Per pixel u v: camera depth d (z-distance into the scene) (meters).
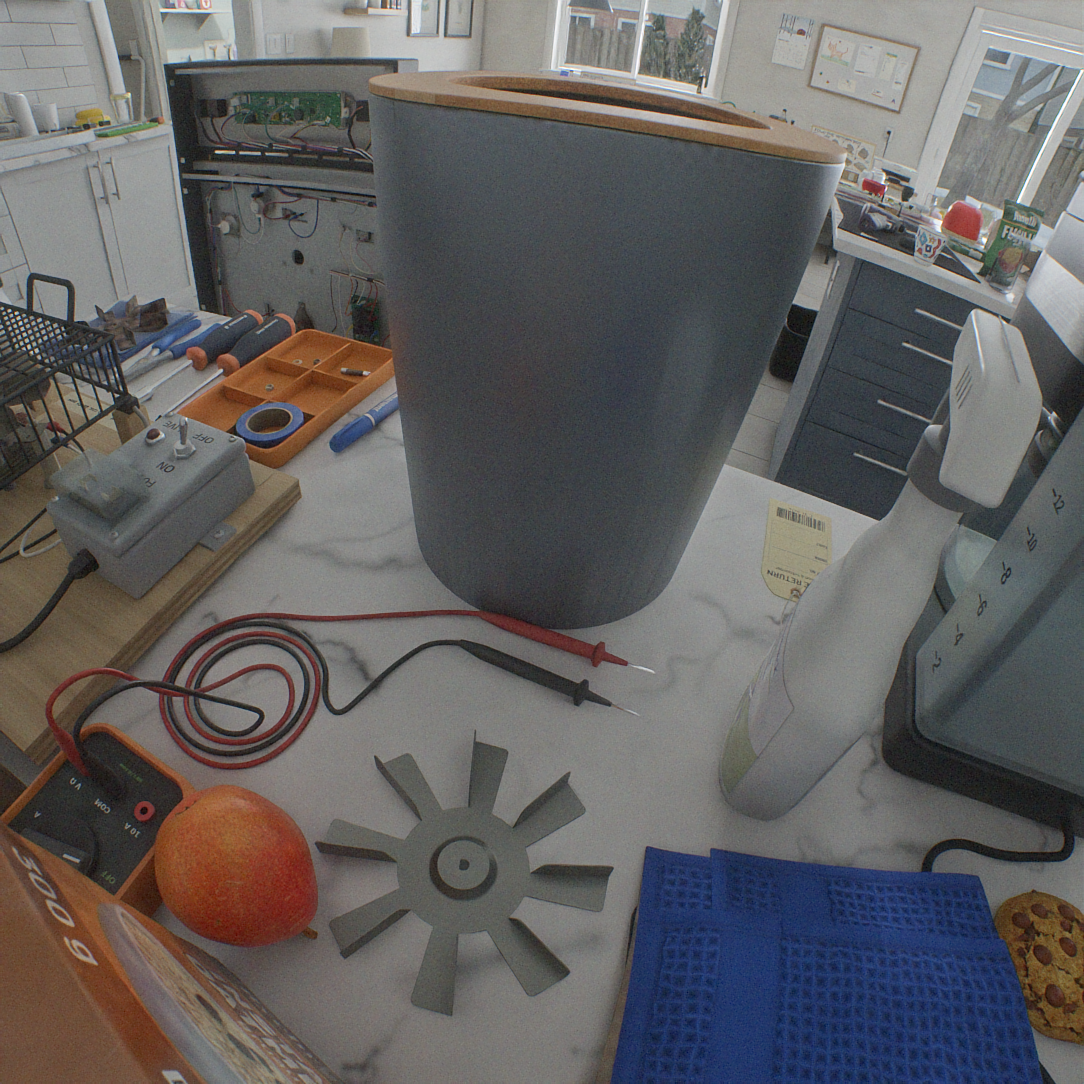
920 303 1.390
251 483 0.438
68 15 1.958
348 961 0.256
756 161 0.207
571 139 0.200
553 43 4.630
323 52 3.304
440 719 0.360
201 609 0.396
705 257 0.235
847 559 0.265
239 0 2.662
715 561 0.480
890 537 0.239
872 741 0.371
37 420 0.426
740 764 0.313
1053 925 0.261
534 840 0.312
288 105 1.266
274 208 1.492
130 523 0.344
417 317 0.293
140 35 3.105
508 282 0.249
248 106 1.300
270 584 0.419
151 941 0.154
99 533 0.335
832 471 1.803
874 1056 0.206
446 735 0.353
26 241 1.767
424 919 0.276
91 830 0.244
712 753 0.360
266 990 0.239
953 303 1.348
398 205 0.260
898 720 0.347
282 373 0.613
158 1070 0.085
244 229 1.571
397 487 0.505
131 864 0.240
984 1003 0.220
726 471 0.568
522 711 0.370
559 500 0.331
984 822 0.328
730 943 0.247
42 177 1.726
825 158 0.224
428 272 0.268
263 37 2.838
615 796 0.335
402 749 0.343
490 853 0.302
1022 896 0.283
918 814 0.333
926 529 0.224
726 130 0.208
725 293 0.252
